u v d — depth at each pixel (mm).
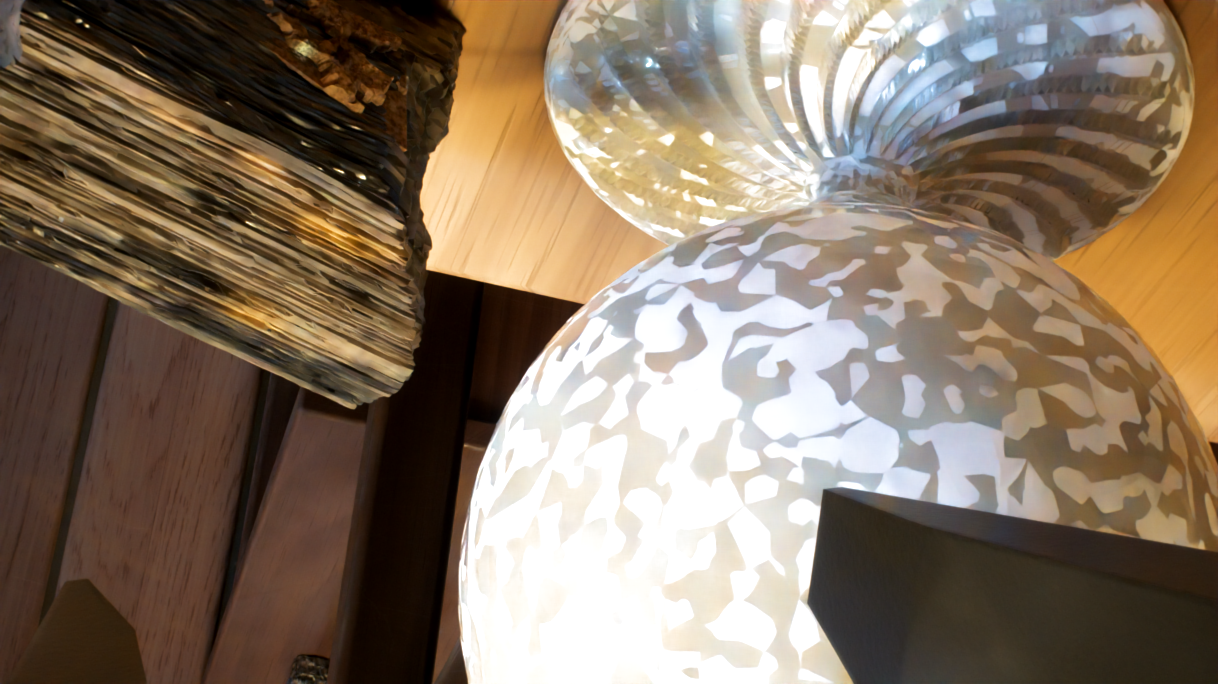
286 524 1211
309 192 258
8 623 1423
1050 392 237
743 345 238
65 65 242
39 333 1515
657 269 255
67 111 247
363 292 269
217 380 1531
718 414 234
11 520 1453
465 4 294
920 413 232
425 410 990
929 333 237
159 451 1499
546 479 244
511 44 299
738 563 229
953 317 239
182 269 263
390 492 969
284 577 1260
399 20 286
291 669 1338
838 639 191
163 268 262
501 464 253
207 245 261
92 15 243
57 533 1458
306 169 256
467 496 1172
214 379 1531
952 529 175
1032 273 250
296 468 1163
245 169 254
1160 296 332
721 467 232
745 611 229
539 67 302
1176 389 254
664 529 233
